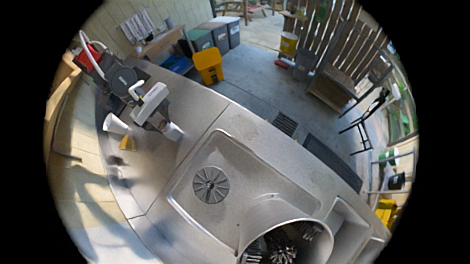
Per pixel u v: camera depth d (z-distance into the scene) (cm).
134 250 16.2
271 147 36.1
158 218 32.7
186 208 32.7
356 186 91.3
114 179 32.9
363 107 120.6
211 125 41.4
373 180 84.1
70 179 11.2
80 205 10.5
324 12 49.5
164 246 25.9
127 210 27.2
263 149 36.2
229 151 36.7
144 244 21.0
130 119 48.9
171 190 34.8
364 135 107.9
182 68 144.2
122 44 74.5
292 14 71.5
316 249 12.9
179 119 43.5
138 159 40.9
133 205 32.0
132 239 19.4
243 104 145.2
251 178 33.5
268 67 161.8
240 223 29.4
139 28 73.5
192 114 43.3
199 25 137.5
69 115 19.9
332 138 117.0
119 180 35.5
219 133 38.7
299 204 28.9
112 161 39.5
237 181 33.7
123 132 45.3
